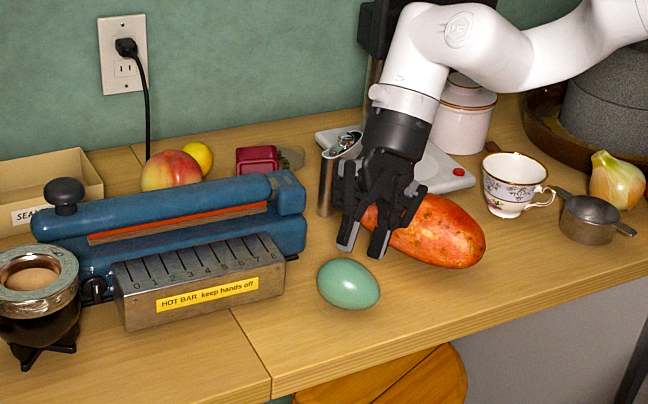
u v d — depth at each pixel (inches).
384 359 35.54
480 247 37.71
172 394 31.43
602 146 50.21
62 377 31.77
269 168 42.79
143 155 47.34
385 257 40.33
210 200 36.30
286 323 35.51
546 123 53.45
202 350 33.66
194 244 36.26
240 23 47.87
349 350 34.32
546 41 35.05
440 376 49.26
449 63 33.43
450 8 33.63
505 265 40.50
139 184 44.54
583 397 56.67
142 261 34.72
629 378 52.35
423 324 36.13
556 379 58.98
